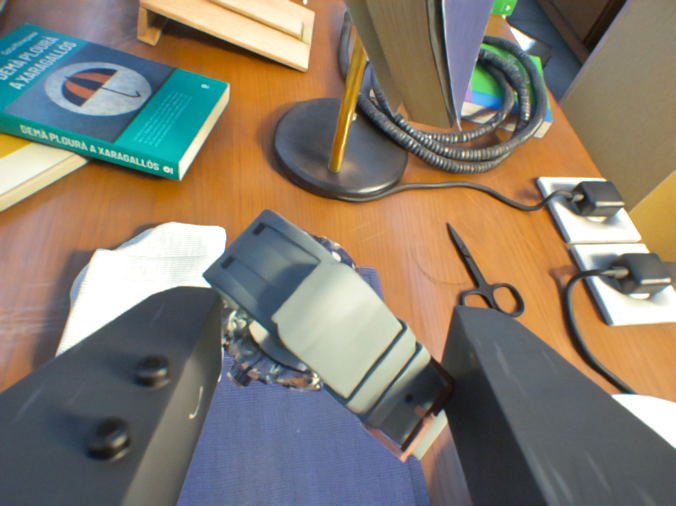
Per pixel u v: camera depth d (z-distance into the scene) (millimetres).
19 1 527
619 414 83
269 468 289
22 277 337
